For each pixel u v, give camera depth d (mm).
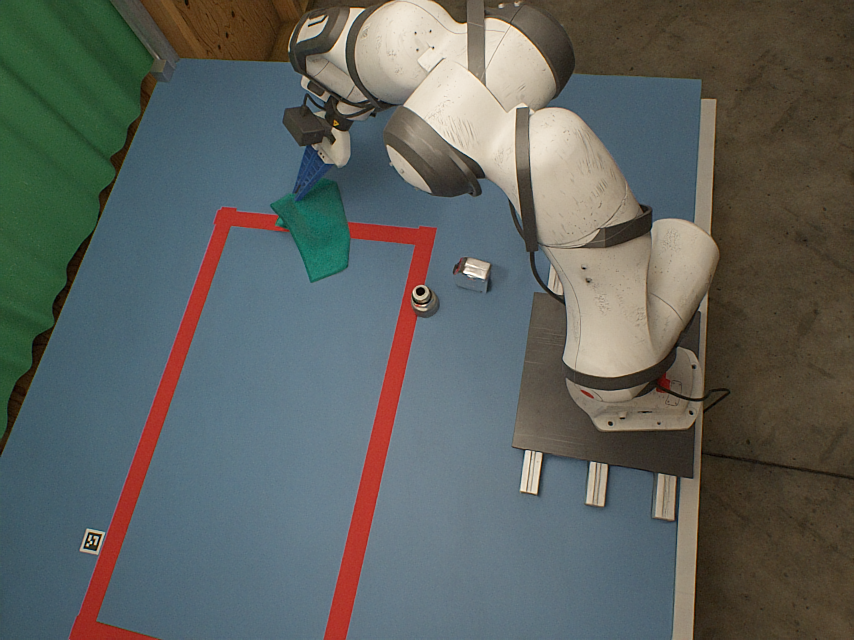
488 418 1107
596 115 1301
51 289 1342
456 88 584
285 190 1363
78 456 1212
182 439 1189
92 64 1356
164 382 1239
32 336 1324
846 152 1936
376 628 1012
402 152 600
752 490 1634
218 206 1377
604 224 599
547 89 609
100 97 1410
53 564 1141
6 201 1206
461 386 1137
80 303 1343
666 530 995
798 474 1630
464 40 610
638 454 1009
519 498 1049
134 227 1394
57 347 1311
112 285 1346
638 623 954
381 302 1225
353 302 1235
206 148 1444
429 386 1147
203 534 1115
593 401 988
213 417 1195
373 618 1019
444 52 620
